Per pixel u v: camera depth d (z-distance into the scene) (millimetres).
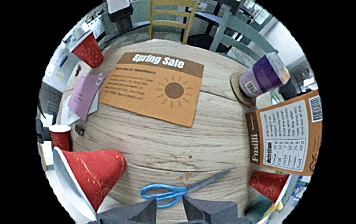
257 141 128
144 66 144
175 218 113
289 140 53
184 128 140
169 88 144
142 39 1011
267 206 60
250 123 145
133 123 131
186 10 371
